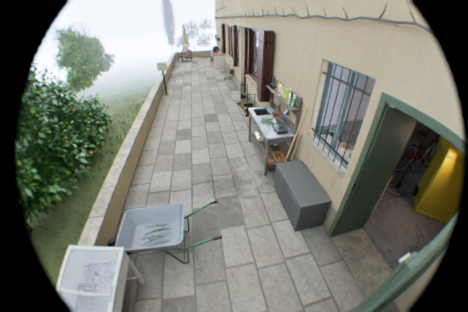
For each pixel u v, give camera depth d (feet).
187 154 15.299
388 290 2.074
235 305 7.173
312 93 9.770
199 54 51.077
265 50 13.439
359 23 6.115
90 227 8.062
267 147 12.004
